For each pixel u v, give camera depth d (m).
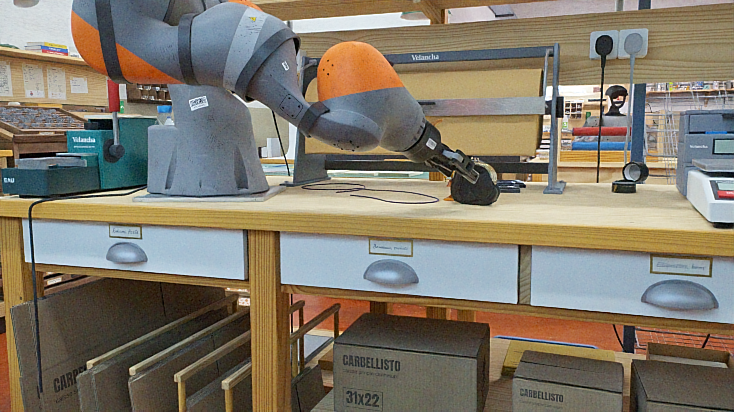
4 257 1.407
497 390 1.452
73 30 0.941
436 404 1.271
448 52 1.603
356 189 1.553
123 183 1.566
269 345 1.201
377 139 0.983
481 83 1.491
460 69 1.716
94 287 1.563
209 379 1.600
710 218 0.919
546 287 1.011
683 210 1.125
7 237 1.398
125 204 1.268
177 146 1.355
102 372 1.416
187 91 1.335
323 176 1.833
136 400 1.355
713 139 1.253
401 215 1.080
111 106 1.493
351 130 0.958
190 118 1.334
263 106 6.828
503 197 1.352
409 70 1.765
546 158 3.710
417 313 3.537
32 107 3.795
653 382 1.181
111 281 1.618
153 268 1.274
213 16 0.945
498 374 1.545
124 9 0.919
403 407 1.294
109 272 1.337
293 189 1.562
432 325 1.426
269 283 1.185
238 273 1.207
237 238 1.199
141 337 1.605
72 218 1.297
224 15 0.943
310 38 1.856
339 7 1.687
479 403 1.288
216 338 1.646
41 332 1.410
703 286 0.932
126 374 1.485
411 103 1.031
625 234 0.938
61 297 1.468
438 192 1.467
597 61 1.597
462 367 1.246
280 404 1.218
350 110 0.958
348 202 1.277
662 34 1.541
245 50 0.936
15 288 1.407
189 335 1.716
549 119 10.260
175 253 1.252
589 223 0.978
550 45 1.631
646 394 1.129
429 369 1.267
